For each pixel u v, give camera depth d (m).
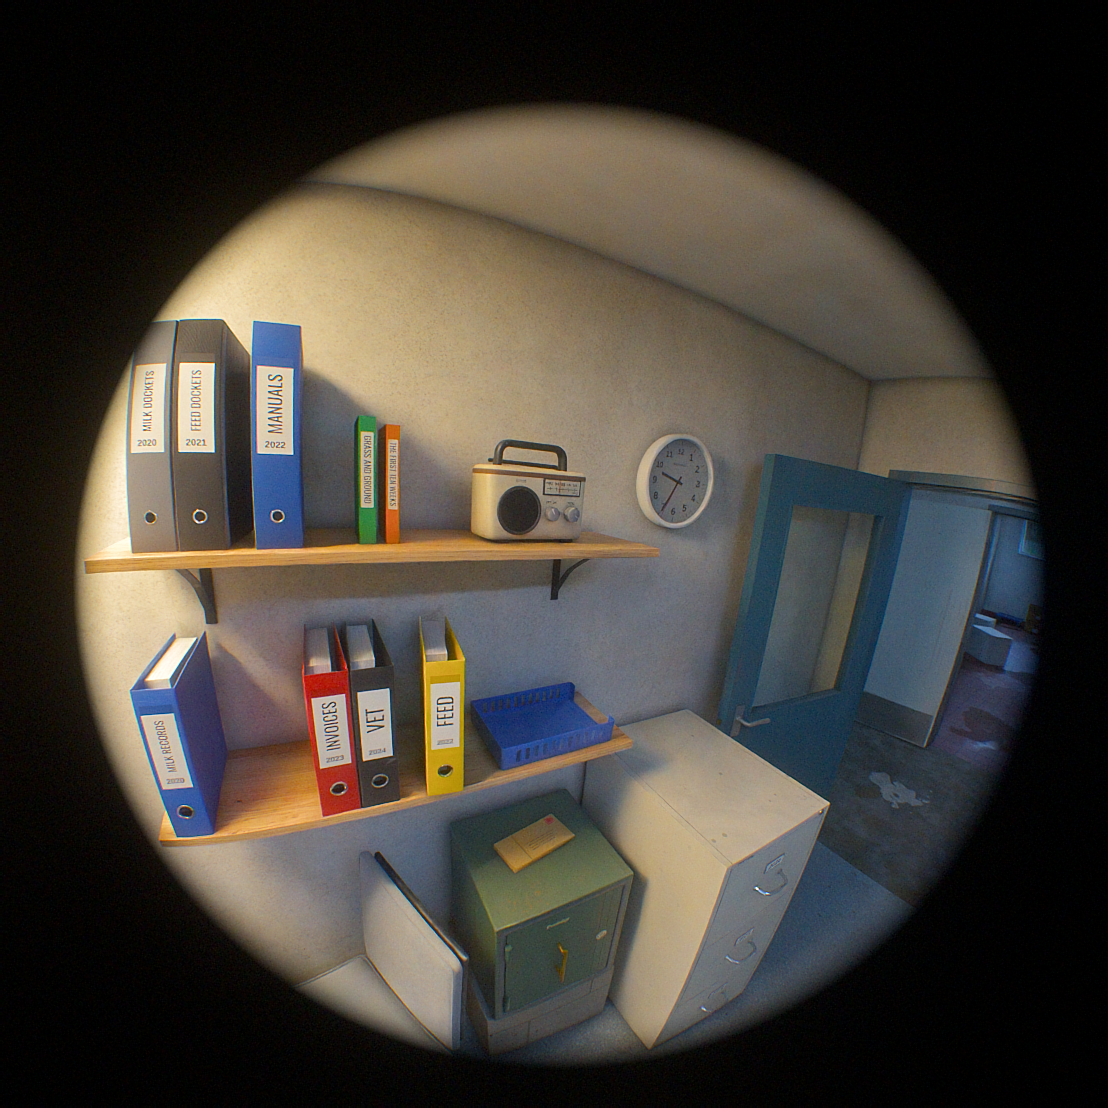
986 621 5.973
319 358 0.834
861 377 1.772
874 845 2.167
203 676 0.792
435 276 0.896
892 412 1.747
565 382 1.114
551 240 0.994
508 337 1.012
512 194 0.819
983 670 4.930
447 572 1.090
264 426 0.610
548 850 1.176
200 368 0.545
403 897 0.917
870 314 1.157
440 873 1.323
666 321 1.213
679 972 1.068
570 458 1.178
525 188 0.796
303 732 1.009
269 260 0.732
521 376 1.054
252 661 0.915
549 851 1.183
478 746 1.070
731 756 1.378
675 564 1.474
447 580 1.096
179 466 0.566
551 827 1.263
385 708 0.795
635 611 1.439
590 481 1.227
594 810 1.448
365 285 0.836
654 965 1.168
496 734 1.121
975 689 4.329
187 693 0.674
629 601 1.415
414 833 1.237
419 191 0.805
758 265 1.013
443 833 1.289
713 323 1.298
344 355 0.856
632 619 1.442
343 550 0.694
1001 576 7.870
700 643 1.646
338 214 0.765
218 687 0.889
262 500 0.635
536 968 1.050
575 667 1.374
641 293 1.151
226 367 0.590
